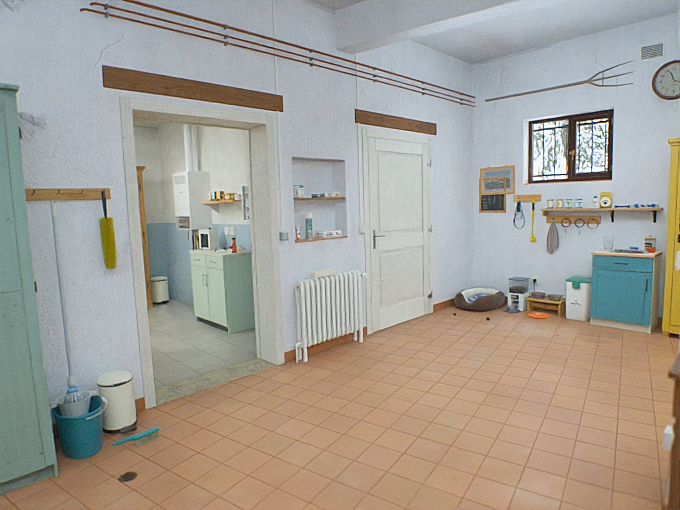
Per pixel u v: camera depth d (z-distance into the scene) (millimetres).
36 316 2134
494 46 5099
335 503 2013
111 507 2011
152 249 6548
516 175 5505
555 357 3760
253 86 3483
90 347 2760
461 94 5595
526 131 5441
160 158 6527
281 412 2934
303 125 3860
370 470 2260
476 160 5877
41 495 2098
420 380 3388
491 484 2107
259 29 3487
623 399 2924
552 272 5303
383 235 4594
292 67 3738
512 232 5618
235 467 2319
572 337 4275
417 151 5021
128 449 2512
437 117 5282
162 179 6547
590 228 4889
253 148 3738
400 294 4965
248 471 2281
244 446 2524
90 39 2651
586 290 4759
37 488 2153
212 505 2019
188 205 5333
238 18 3350
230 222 5233
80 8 2599
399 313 4962
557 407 2860
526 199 5426
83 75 2639
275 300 3746
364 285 4540
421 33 3716
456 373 3499
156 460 2396
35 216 2512
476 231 5984
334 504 2006
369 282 4574
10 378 2076
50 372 2609
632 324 4413
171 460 2394
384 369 3637
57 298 2616
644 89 4428
